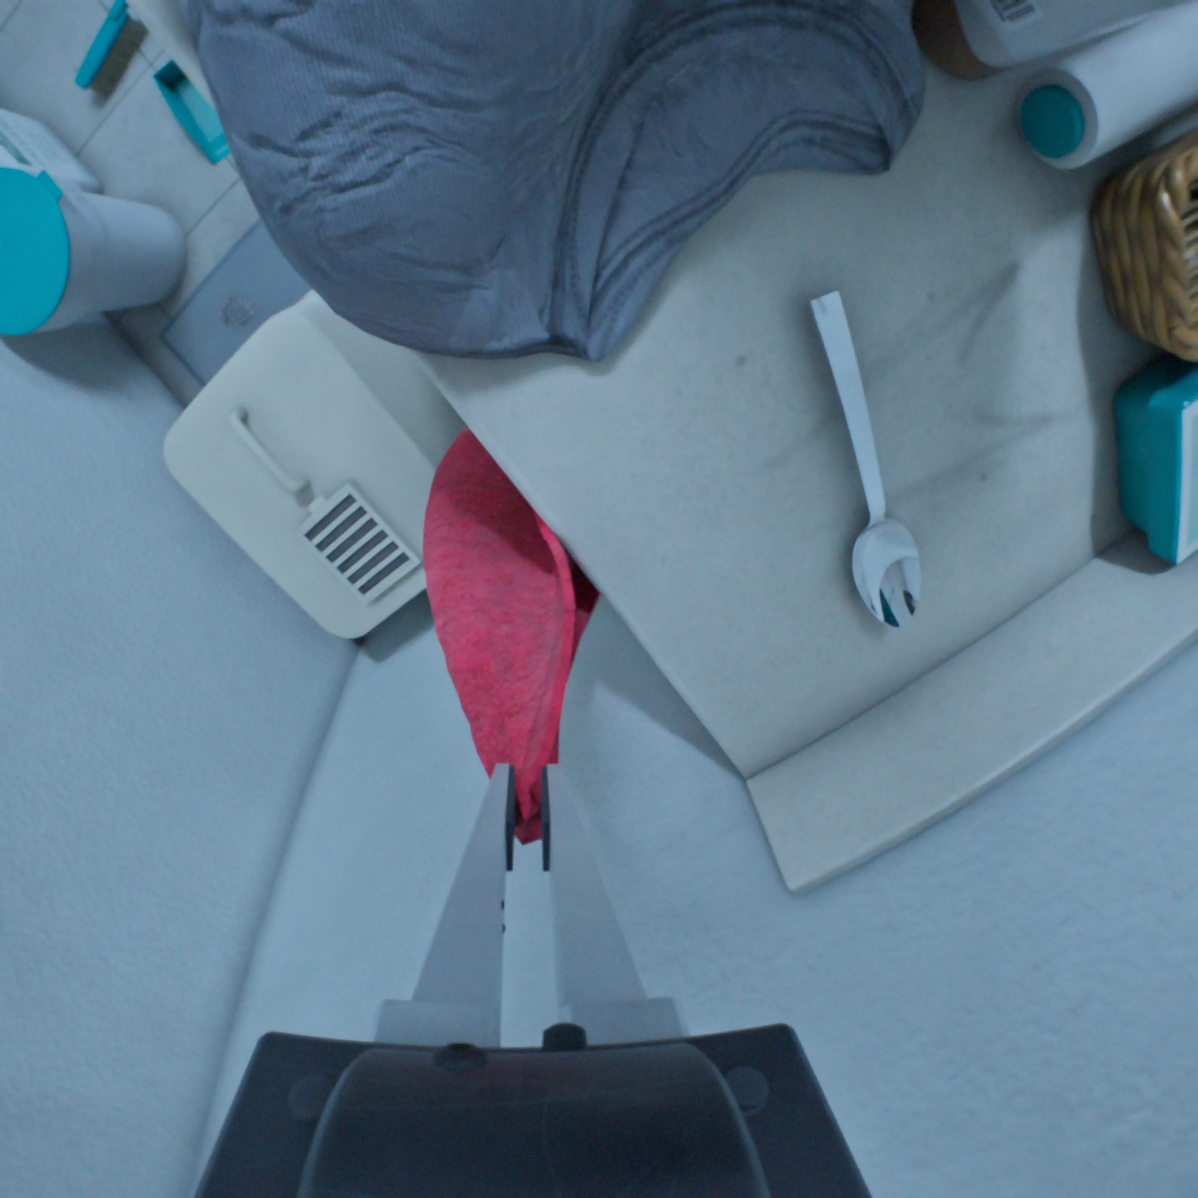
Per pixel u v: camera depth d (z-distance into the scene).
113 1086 0.343
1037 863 0.229
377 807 0.648
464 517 0.361
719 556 0.275
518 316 0.194
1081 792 0.237
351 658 1.108
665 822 0.399
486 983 0.088
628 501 0.255
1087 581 0.297
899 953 0.243
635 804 0.429
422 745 0.692
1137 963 0.169
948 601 0.308
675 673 0.311
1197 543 0.242
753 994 0.272
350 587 0.778
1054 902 0.211
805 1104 0.054
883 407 0.241
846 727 0.347
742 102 0.145
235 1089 0.411
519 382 0.221
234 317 0.893
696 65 0.135
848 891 0.285
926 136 0.174
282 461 0.683
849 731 0.344
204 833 0.611
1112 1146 0.129
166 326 0.872
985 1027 0.193
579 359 0.219
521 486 0.246
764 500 0.262
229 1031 0.482
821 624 0.305
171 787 0.602
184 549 0.821
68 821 0.455
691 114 0.147
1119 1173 0.121
